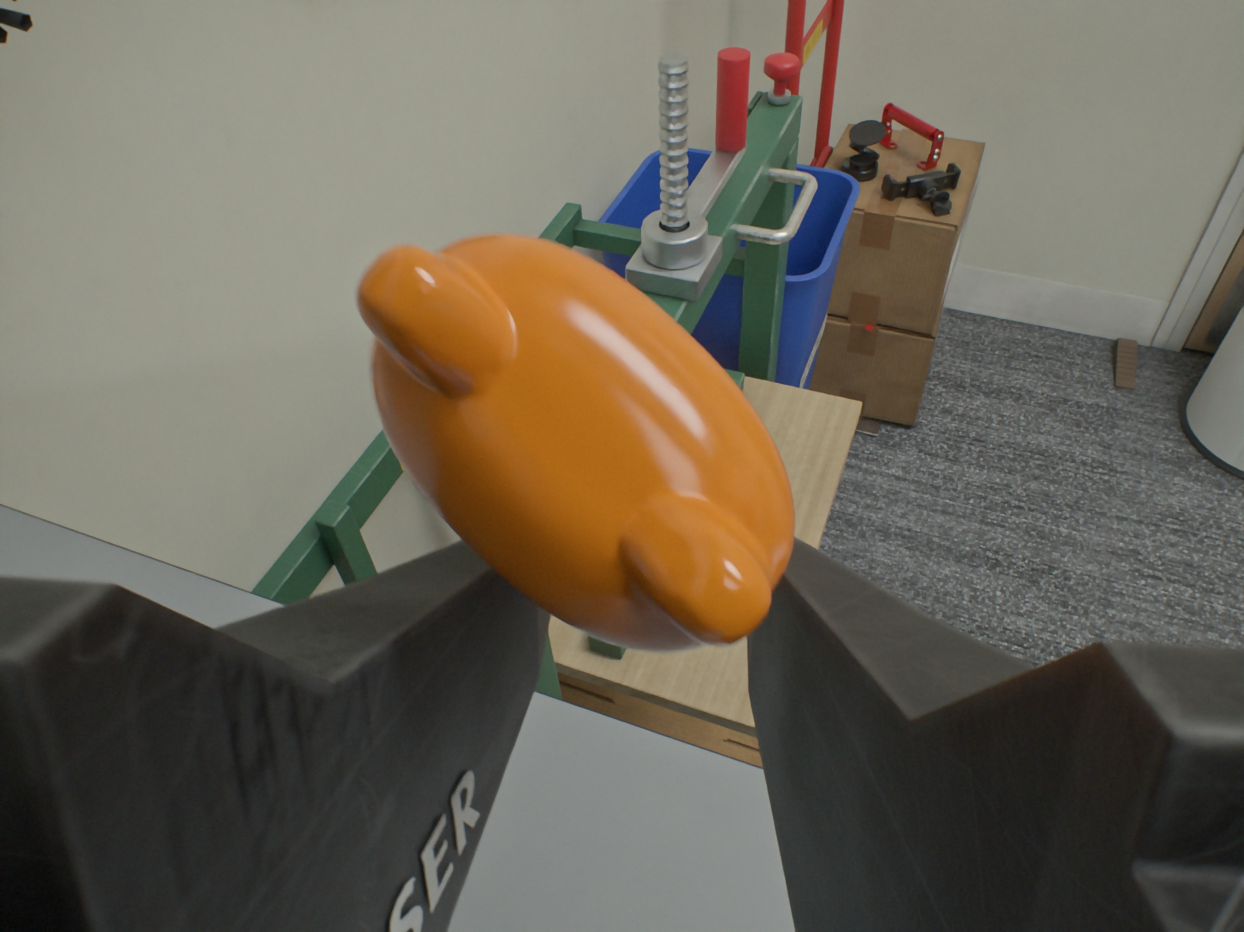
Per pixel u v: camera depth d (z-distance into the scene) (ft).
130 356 1.885
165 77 1.795
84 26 1.606
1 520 1.191
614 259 3.643
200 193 1.954
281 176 2.174
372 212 2.550
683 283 2.072
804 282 3.411
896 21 5.035
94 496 1.885
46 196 1.620
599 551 0.180
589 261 0.196
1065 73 4.898
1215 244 5.206
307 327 2.406
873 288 4.780
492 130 3.064
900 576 4.650
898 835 0.185
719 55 2.198
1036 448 5.231
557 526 0.181
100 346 1.809
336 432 2.647
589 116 3.787
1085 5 4.634
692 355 0.190
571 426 0.179
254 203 2.113
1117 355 5.660
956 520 4.888
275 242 2.212
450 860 0.264
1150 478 5.036
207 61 1.882
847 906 0.218
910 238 4.490
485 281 0.183
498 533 0.187
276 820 0.170
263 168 2.112
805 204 2.479
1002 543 4.767
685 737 3.627
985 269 5.902
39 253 1.635
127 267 1.824
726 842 0.863
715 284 2.328
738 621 0.165
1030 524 4.847
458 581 0.260
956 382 5.651
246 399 2.252
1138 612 4.436
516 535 0.185
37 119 1.568
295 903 0.180
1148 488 4.986
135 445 1.955
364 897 0.210
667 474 0.179
